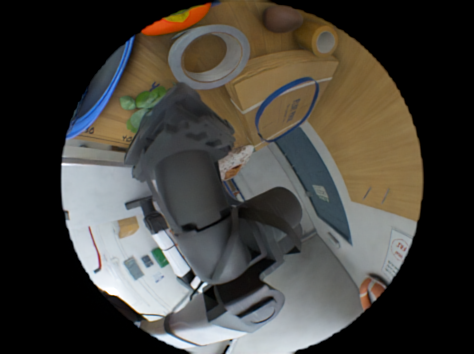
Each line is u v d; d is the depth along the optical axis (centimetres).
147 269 123.9
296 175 156.5
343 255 77.7
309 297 69.7
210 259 6.1
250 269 8.5
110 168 11.6
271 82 15.5
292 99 24.0
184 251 6.3
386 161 13.4
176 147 6.2
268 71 12.4
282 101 23.4
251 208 9.3
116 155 13.5
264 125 32.6
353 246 51.8
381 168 16.9
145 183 26.2
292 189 222.9
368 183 27.0
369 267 21.5
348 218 55.8
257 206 9.5
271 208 9.4
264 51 11.0
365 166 26.2
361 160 27.5
